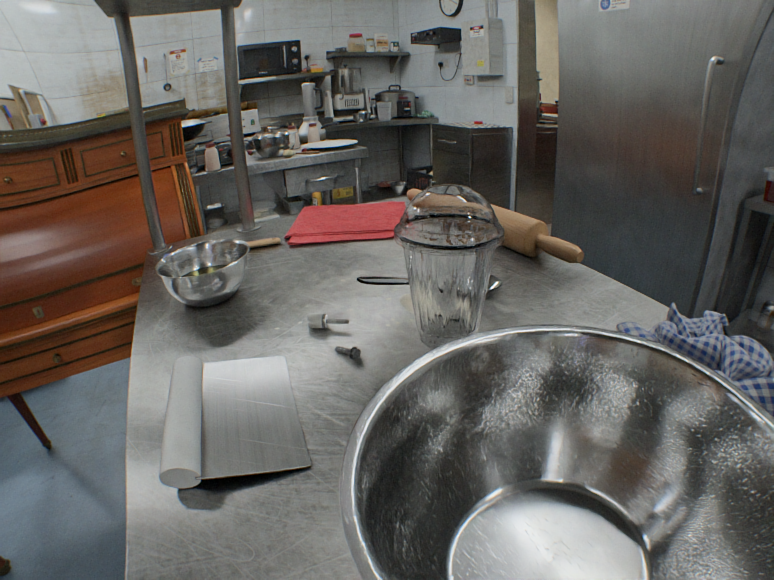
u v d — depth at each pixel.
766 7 0.762
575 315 0.465
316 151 1.678
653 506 0.217
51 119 2.476
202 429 0.307
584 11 1.142
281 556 0.222
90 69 2.474
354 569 0.216
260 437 0.309
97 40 2.421
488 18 2.333
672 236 1.140
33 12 2.228
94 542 1.029
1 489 1.189
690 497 0.198
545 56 4.313
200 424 0.311
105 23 2.403
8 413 1.540
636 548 0.206
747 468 0.167
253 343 0.438
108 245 0.839
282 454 0.296
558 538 0.224
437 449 0.248
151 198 0.675
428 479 0.239
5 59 2.250
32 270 0.747
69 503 1.146
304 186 1.722
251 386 0.364
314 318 0.453
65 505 1.138
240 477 0.279
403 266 0.603
